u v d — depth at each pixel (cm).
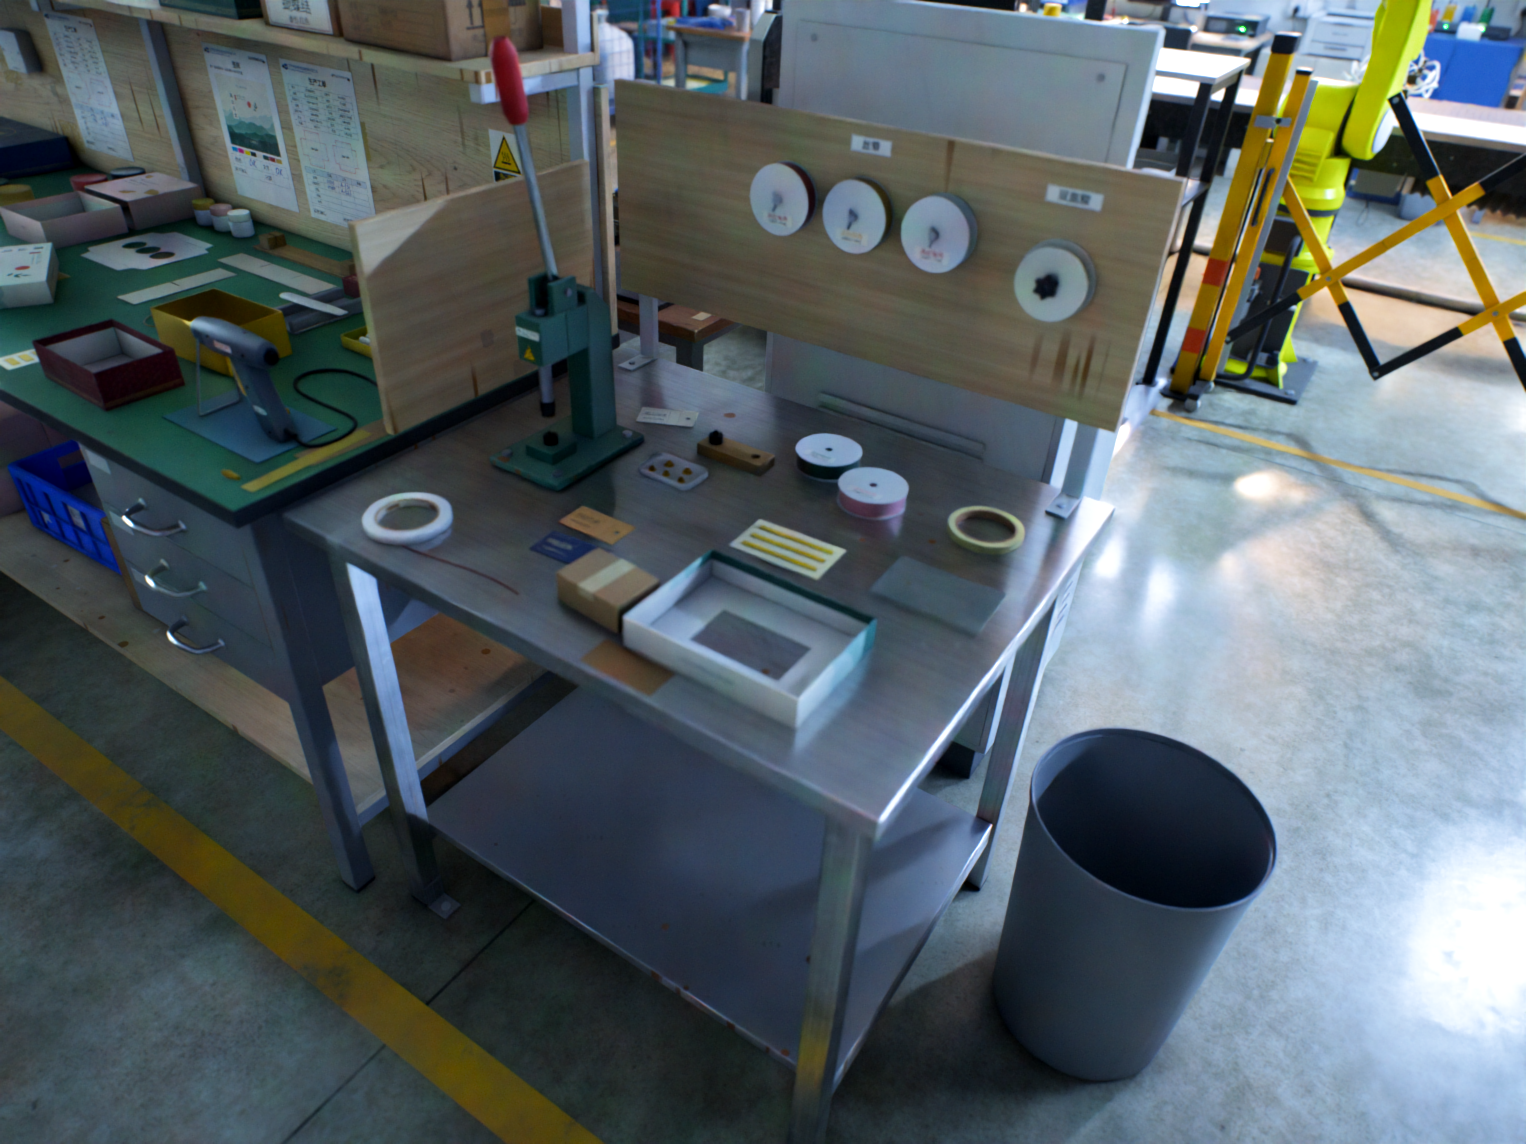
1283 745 219.2
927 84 146.6
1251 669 239.8
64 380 152.6
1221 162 657.8
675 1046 158.7
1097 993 143.1
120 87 228.0
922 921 158.1
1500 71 535.2
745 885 162.2
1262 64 588.5
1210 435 338.7
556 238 159.3
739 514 136.2
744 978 148.8
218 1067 153.2
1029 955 150.5
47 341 154.9
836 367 178.6
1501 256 516.4
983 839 172.2
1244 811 146.0
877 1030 162.2
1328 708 229.6
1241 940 178.7
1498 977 174.7
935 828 173.3
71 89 239.5
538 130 166.4
